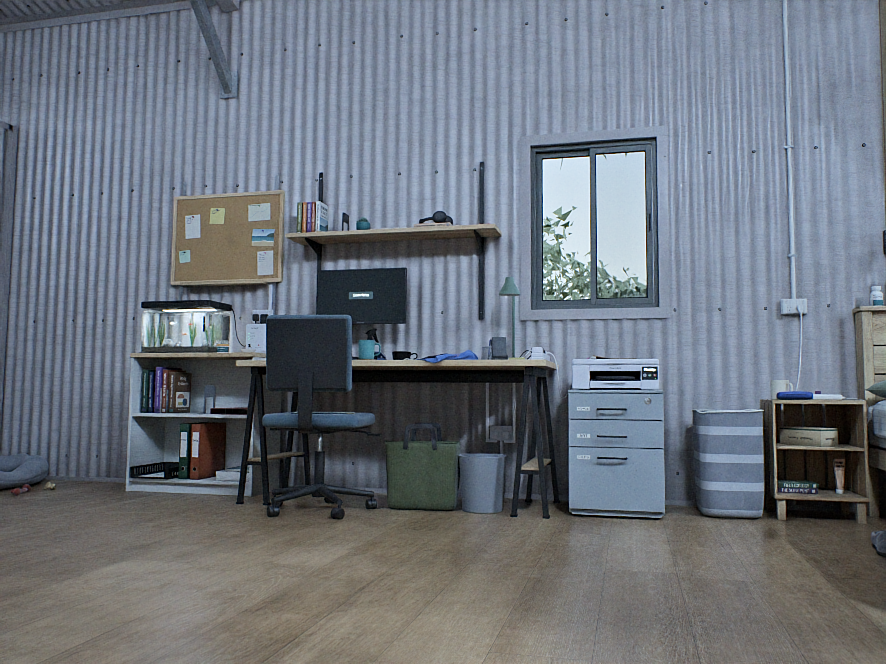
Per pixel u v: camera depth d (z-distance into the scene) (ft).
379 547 9.242
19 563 8.241
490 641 5.764
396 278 13.955
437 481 12.130
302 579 7.631
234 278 15.294
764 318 12.946
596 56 13.989
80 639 5.738
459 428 14.010
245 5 15.860
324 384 11.367
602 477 11.573
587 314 13.604
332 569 8.072
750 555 8.942
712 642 5.780
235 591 7.152
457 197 14.432
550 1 14.279
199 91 15.947
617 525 10.927
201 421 15.189
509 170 14.224
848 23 13.007
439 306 14.329
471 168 14.395
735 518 11.631
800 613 6.570
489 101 14.399
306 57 15.408
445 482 12.108
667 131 13.531
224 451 14.900
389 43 14.983
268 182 15.406
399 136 14.769
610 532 10.367
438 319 14.302
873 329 12.100
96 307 16.109
